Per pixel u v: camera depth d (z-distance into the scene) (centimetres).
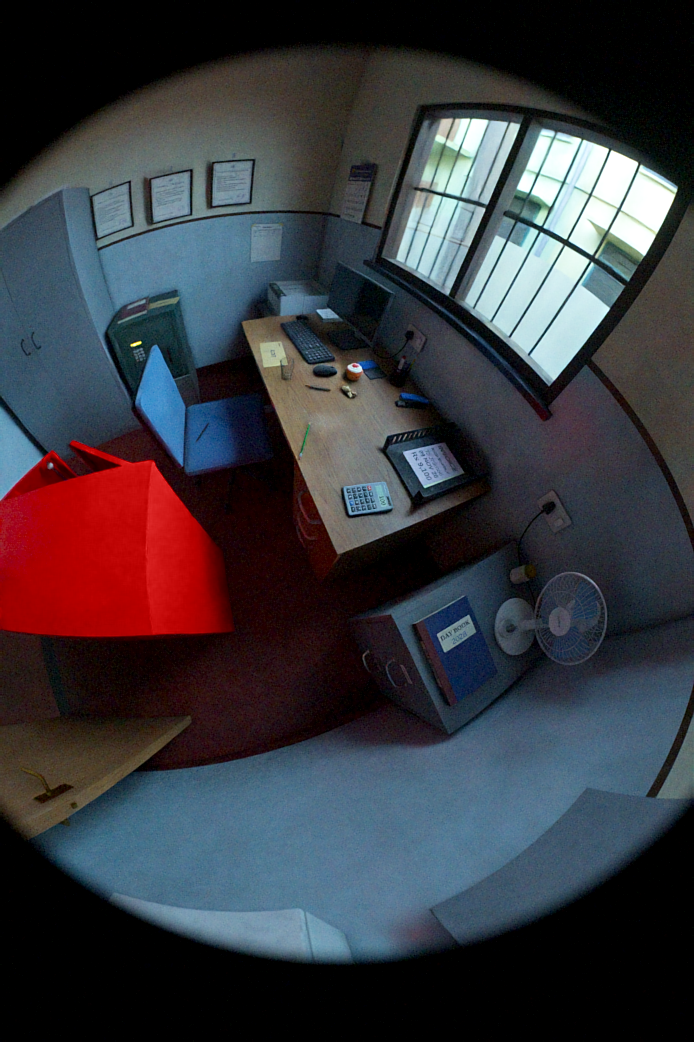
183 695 101.0
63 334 73.7
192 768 74.0
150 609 46.2
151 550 54.2
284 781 60.6
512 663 69.6
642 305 22.8
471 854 12.8
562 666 60.1
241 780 63.3
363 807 39.1
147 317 102.9
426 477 92.2
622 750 14.6
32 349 63.8
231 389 197.2
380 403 106.6
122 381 130.1
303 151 60.7
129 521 52.9
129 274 92.9
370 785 49.0
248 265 132.0
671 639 26.2
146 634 43.0
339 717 111.2
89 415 128.5
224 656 116.2
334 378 109.4
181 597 66.8
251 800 48.7
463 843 16.6
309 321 131.7
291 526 155.3
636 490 43.2
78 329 78.7
